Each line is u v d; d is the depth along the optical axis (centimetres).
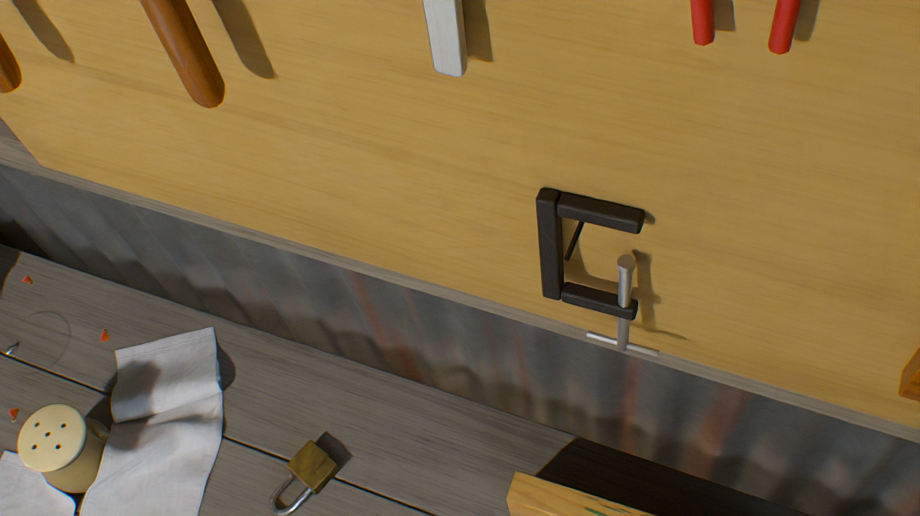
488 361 116.6
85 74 77.1
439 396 117.4
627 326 72.9
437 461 113.2
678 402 106.1
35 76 81.0
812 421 95.3
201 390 119.3
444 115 62.2
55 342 127.8
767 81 48.5
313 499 112.6
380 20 56.2
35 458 107.8
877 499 109.9
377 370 120.2
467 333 111.4
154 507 114.2
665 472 109.5
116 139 85.9
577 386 114.8
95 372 124.8
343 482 113.4
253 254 115.4
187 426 117.1
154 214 117.9
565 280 76.0
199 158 82.6
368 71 61.3
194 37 58.3
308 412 118.4
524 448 112.8
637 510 100.3
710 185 57.8
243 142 76.8
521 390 124.4
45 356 126.9
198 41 58.8
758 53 47.1
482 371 119.9
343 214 81.2
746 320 70.4
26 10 71.7
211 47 66.1
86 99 81.1
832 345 68.8
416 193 72.9
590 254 70.8
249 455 116.4
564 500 101.7
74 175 97.8
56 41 74.1
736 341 73.8
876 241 56.4
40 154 96.3
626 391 110.9
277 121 71.6
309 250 97.2
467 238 76.2
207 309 147.2
